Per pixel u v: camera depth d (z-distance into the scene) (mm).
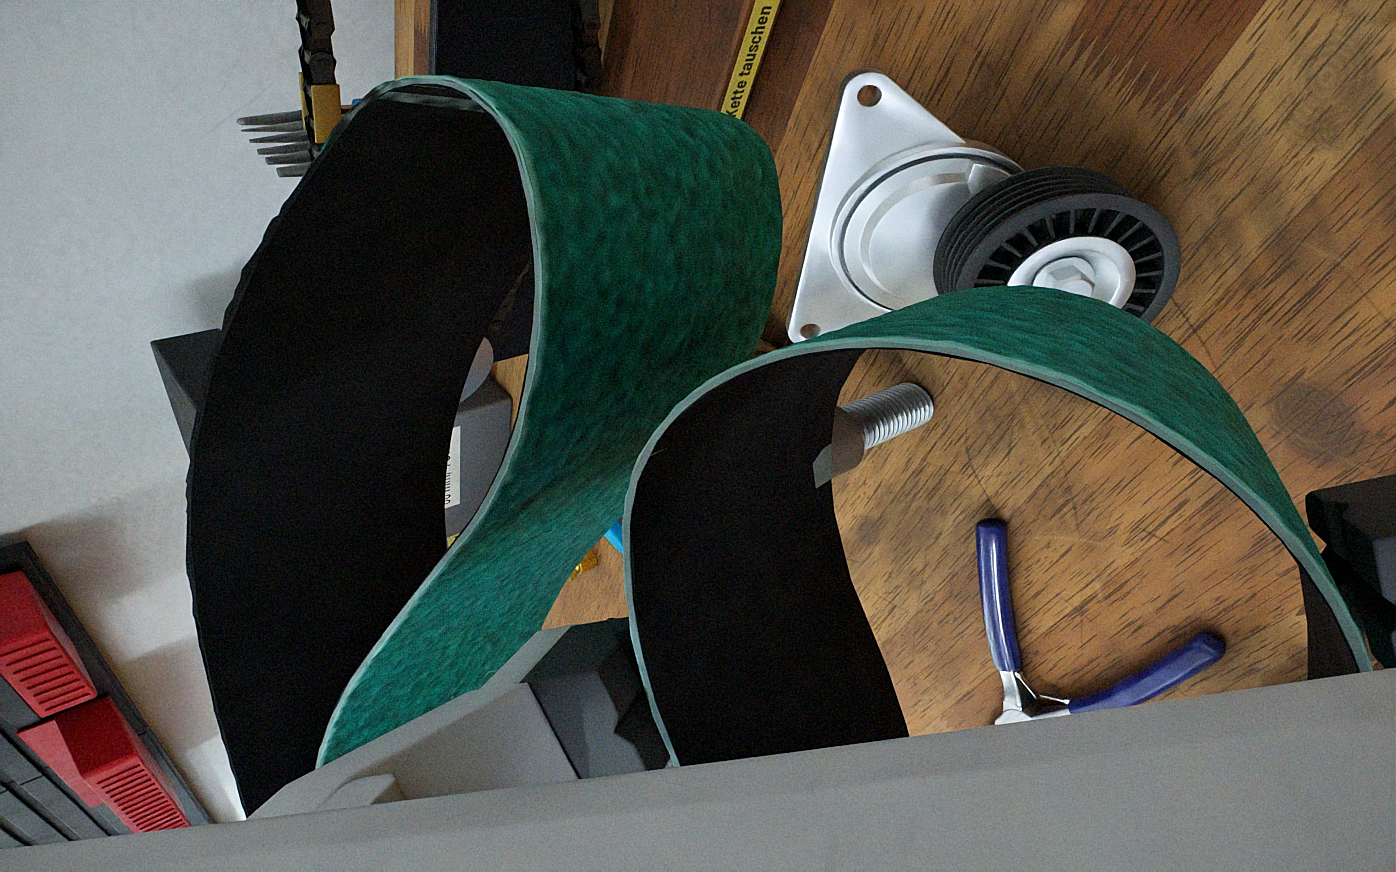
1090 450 288
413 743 85
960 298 104
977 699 376
